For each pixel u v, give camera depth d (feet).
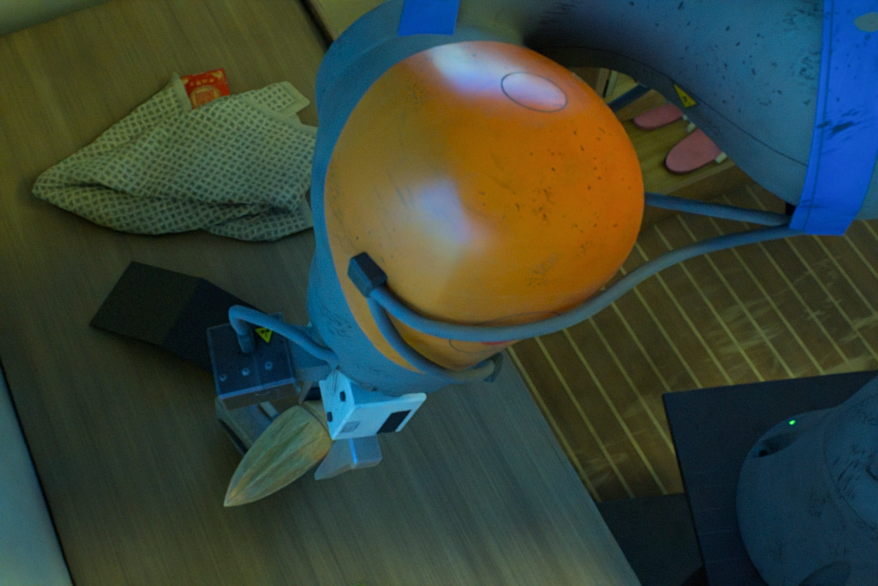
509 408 3.456
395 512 3.279
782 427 3.611
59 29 4.178
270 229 3.710
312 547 3.219
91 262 3.675
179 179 3.718
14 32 4.166
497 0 1.495
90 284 3.633
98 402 3.426
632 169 1.315
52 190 3.695
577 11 1.512
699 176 6.526
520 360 6.282
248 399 1.811
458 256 1.250
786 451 3.403
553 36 1.561
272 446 2.193
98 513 3.251
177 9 4.245
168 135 3.810
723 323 6.440
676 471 5.977
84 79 4.061
